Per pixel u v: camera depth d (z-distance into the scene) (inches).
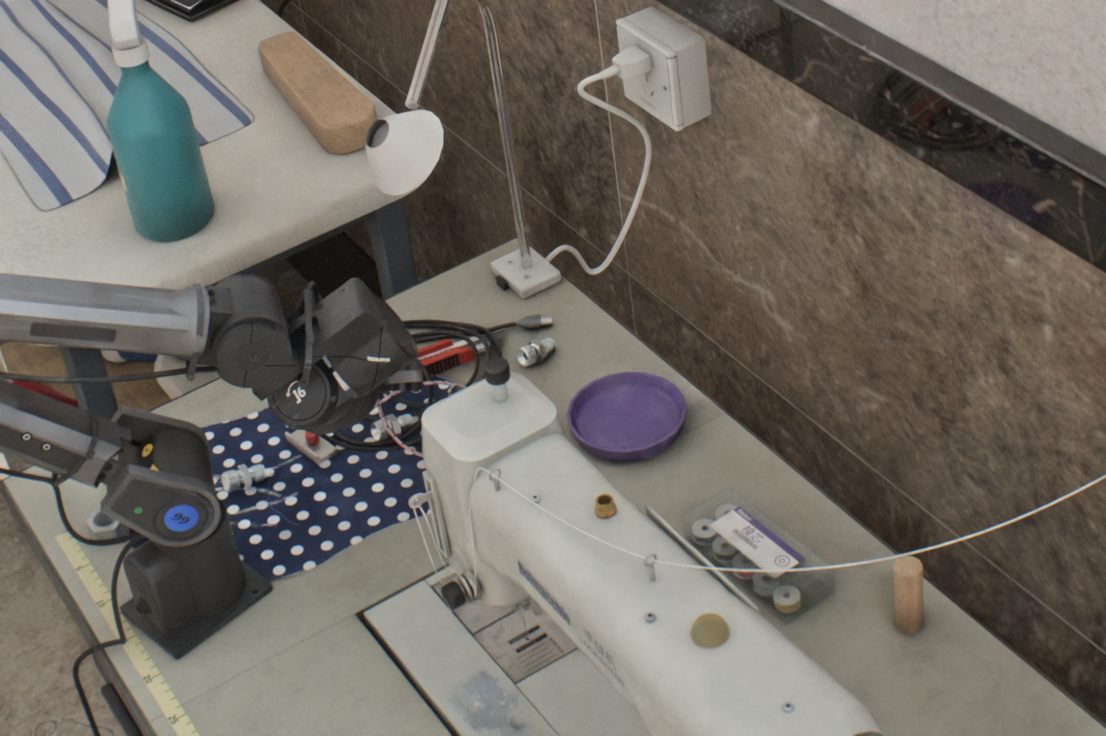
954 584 68.29
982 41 57.07
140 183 71.24
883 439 68.97
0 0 89.91
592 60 78.14
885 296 65.39
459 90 91.44
